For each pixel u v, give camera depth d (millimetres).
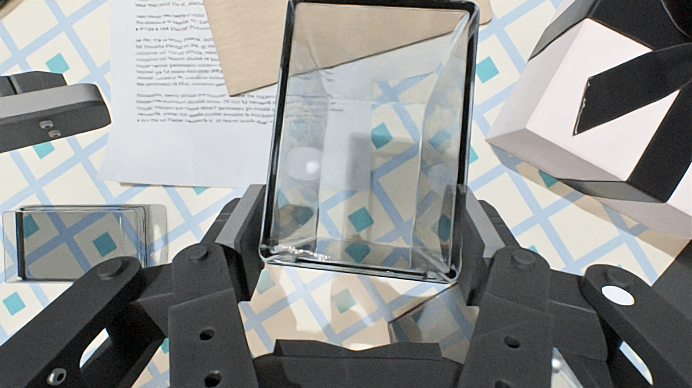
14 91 89
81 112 95
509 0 262
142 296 81
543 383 51
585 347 80
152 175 269
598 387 75
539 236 267
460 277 106
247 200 112
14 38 279
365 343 276
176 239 280
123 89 276
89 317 69
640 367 268
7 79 88
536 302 71
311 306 277
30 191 284
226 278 78
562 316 79
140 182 265
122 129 277
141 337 84
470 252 97
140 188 280
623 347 268
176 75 274
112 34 275
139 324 83
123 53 275
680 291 243
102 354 84
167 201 279
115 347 85
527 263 80
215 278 78
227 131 274
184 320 62
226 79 268
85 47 277
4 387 56
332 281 276
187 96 274
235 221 101
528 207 267
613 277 75
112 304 74
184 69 273
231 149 274
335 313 276
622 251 265
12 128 87
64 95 91
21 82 90
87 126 106
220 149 275
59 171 282
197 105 274
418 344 65
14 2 278
